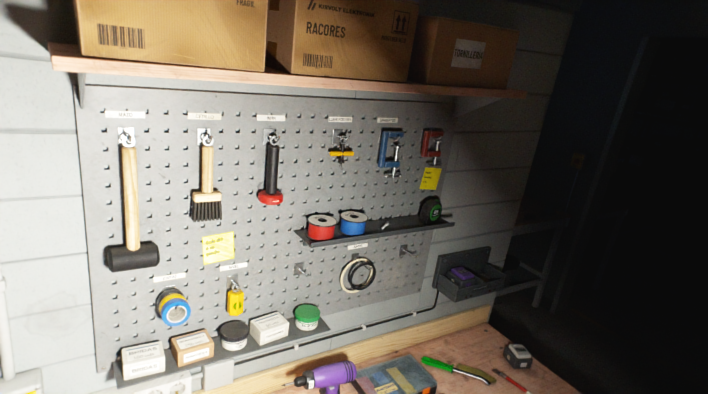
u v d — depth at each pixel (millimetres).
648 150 7873
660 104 7944
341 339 1499
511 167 1645
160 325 1113
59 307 990
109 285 1012
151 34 706
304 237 1176
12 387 957
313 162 1172
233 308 1146
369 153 1258
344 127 1183
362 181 1281
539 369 1659
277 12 871
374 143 1254
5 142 835
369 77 939
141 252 965
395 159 1258
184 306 1038
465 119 1429
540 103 1593
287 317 1319
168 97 933
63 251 951
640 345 3526
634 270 4823
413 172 1373
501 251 1803
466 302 1805
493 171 1597
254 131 1076
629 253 5251
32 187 881
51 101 847
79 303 1009
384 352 1613
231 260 1151
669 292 4446
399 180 1355
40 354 1006
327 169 1203
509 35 1110
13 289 931
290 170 1145
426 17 1003
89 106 867
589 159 3411
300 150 1139
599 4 3264
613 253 5189
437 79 1032
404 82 992
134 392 1114
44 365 1021
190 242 1074
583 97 3410
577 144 3478
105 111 876
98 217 947
